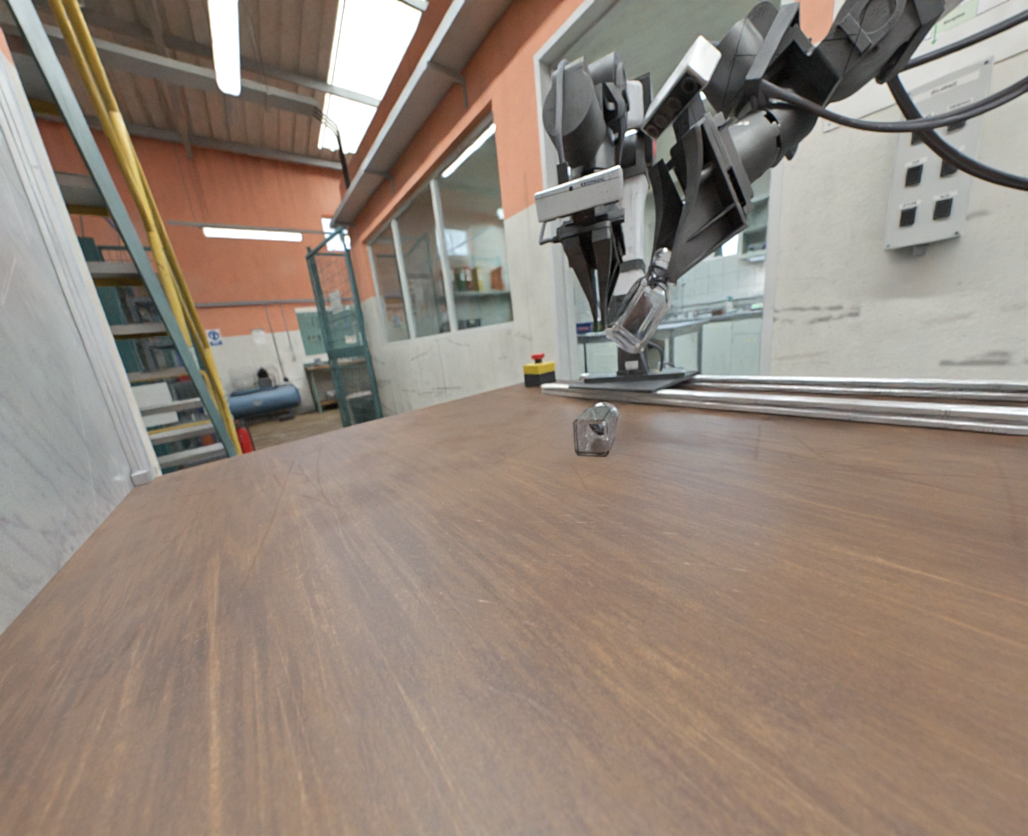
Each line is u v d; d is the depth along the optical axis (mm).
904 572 187
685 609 182
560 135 335
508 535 270
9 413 302
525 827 110
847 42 297
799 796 109
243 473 519
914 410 365
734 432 420
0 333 320
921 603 168
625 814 110
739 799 110
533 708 144
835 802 107
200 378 1982
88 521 377
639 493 307
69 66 4524
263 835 117
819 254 970
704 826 105
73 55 1205
